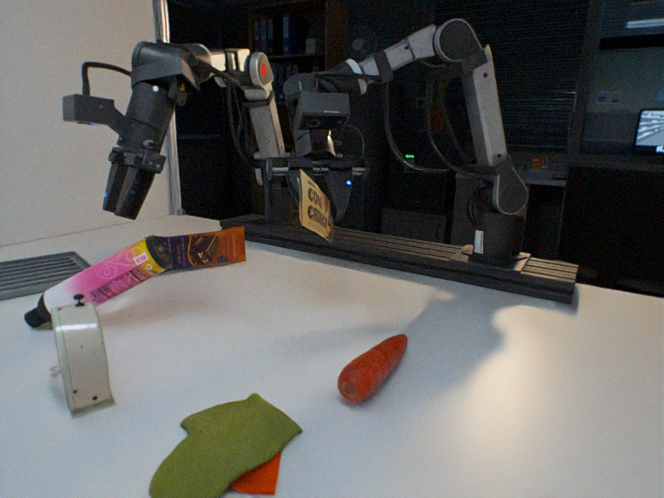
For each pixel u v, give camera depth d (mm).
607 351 588
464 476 370
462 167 840
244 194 4631
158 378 502
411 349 581
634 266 1651
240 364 535
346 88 688
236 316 669
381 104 3159
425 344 595
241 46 4248
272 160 619
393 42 3456
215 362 538
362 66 690
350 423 433
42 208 1068
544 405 469
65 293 592
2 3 937
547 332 639
